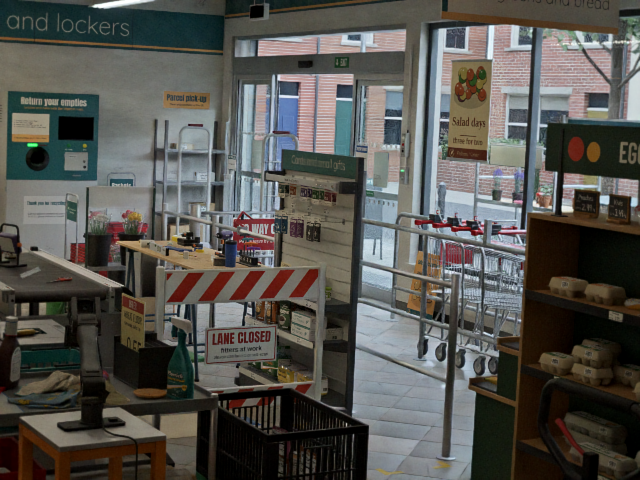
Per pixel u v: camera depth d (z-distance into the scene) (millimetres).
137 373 4137
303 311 7431
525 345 5176
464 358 8818
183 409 3947
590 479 2814
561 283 5014
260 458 4110
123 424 3549
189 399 3954
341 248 7354
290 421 4740
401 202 11375
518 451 5224
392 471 6263
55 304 10083
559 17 6079
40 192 13095
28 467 3595
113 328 6296
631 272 4974
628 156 4602
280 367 7544
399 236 11413
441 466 6384
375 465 6357
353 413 7420
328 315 7505
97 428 3507
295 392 4699
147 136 14511
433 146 11255
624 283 5011
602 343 4987
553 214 4994
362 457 4239
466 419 7395
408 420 7316
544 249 5167
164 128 14602
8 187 12924
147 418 7086
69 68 13968
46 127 13047
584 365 4877
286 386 6640
